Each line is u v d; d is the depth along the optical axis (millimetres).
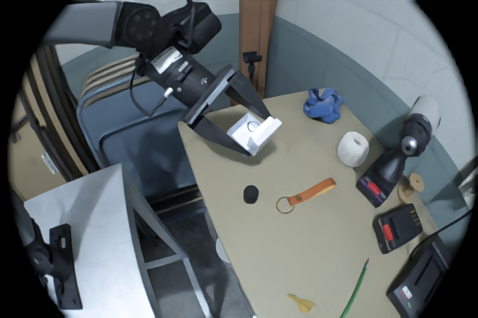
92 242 314
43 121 478
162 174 888
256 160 454
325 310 268
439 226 335
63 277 237
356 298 275
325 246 342
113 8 142
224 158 455
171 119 732
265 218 376
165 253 1149
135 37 186
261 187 415
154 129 728
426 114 216
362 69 477
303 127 521
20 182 524
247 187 382
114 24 156
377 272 301
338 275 307
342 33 482
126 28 169
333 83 610
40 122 472
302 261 327
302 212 384
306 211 385
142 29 186
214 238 1230
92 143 649
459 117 240
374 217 373
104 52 604
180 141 815
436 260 244
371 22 371
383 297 266
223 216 376
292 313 270
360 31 420
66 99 591
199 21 253
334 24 491
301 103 582
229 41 820
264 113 315
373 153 480
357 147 420
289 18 663
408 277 246
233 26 768
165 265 1102
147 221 603
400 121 417
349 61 509
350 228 362
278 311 273
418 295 216
